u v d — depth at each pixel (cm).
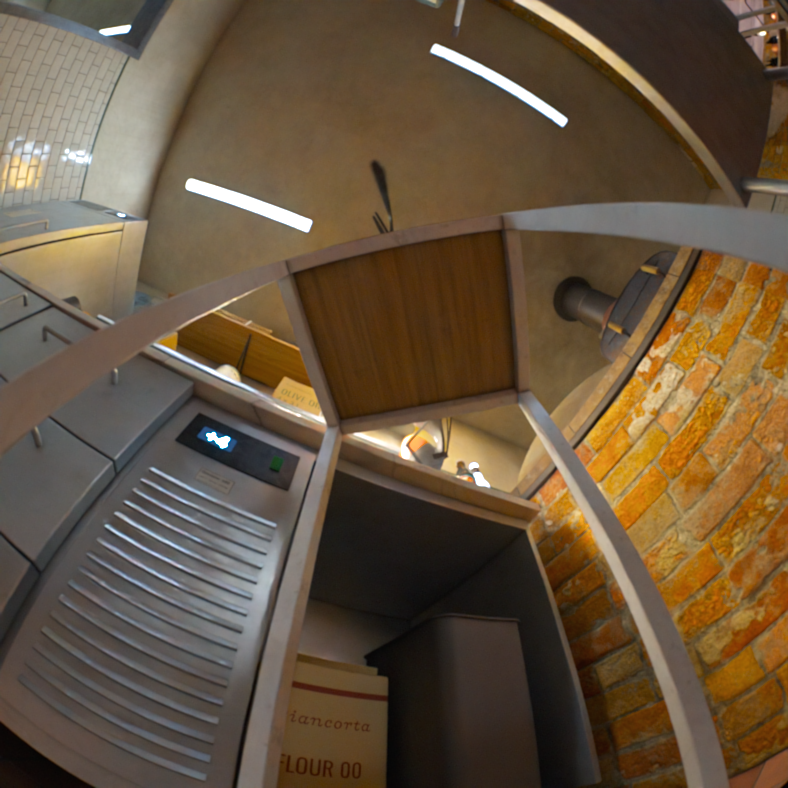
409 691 45.5
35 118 54.8
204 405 64.9
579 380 286.5
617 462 72.4
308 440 70.8
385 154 201.0
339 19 139.9
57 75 47.7
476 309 55.5
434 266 52.1
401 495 73.1
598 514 32.0
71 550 25.2
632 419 72.2
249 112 179.1
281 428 69.4
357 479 70.8
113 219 118.9
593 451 82.9
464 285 53.5
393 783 29.9
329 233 230.3
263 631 32.5
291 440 70.2
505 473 262.2
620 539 28.0
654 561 48.9
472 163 202.2
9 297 39.3
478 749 28.8
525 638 59.0
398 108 182.7
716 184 166.7
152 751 11.9
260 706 19.4
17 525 20.2
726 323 49.2
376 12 136.9
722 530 36.8
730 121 28.0
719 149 32.9
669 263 81.1
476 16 135.0
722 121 28.9
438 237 47.5
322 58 159.3
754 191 32.4
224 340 196.2
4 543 17.1
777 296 34.6
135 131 138.7
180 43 109.6
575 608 62.0
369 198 217.5
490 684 41.0
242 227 225.5
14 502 21.8
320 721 36.1
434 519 77.3
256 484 53.1
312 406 165.6
